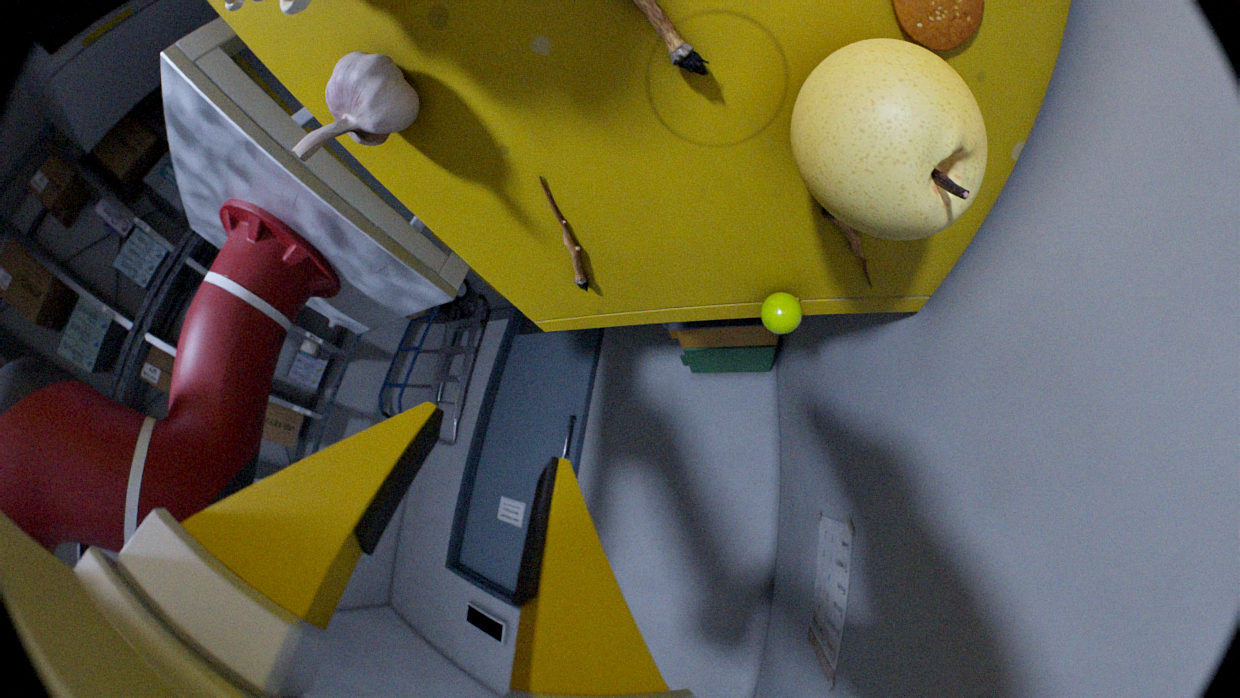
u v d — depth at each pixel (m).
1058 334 0.062
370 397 1.645
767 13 0.066
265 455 0.918
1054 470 0.056
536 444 1.700
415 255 0.261
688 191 0.162
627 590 1.091
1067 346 0.055
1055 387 0.064
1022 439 0.086
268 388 0.205
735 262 0.212
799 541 0.659
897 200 0.065
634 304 0.288
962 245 0.131
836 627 0.299
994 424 0.115
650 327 1.691
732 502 1.128
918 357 0.225
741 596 0.929
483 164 0.155
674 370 1.514
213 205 0.129
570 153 0.147
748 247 0.195
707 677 0.790
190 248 0.396
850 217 0.088
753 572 0.960
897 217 0.070
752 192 0.154
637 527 1.218
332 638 0.780
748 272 0.220
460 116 0.123
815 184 0.092
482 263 0.252
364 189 0.199
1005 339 0.107
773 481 1.103
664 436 1.375
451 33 0.079
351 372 1.521
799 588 0.565
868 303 0.220
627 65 0.099
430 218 0.200
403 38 0.075
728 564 1.012
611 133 0.133
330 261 0.246
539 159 0.151
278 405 0.869
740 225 0.179
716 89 0.104
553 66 0.100
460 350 2.042
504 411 1.910
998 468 0.104
